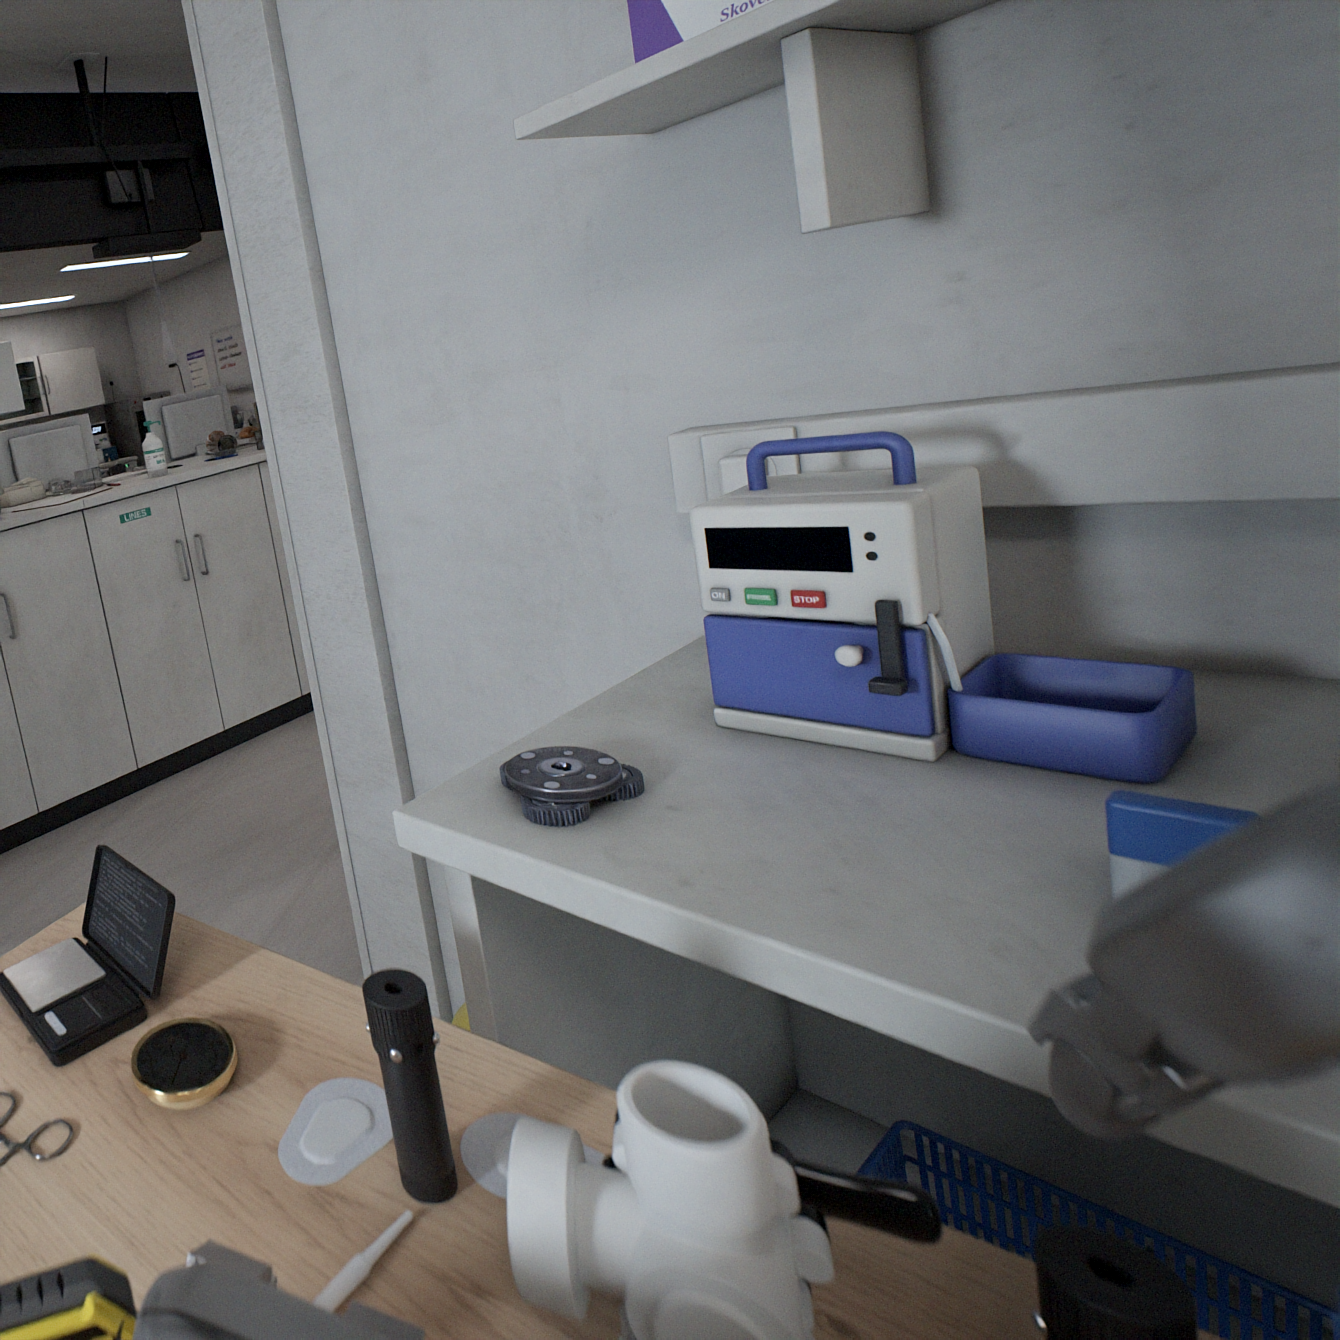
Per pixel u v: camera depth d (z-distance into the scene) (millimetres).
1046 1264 270
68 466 3823
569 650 1194
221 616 3255
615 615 1127
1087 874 518
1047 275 736
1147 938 193
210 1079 549
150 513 3100
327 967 1975
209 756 3282
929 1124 964
